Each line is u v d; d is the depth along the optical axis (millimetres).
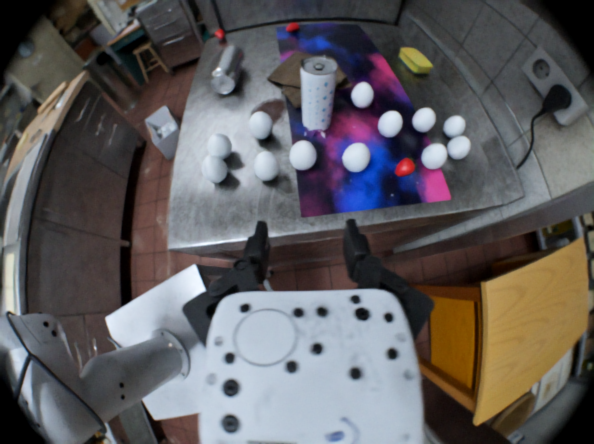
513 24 134
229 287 121
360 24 480
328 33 458
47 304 478
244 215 333
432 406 680
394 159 344
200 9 386
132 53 1423
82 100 697
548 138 181
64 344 121
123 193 1193
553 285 389
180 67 1762
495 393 332
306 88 265
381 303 95
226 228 330
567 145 141
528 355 344
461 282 1111
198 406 305
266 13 457
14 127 858
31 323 85
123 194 1193
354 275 142
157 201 1343
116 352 209
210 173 306
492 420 437
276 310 93
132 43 1362
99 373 149
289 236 330
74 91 597
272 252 502
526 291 404
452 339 639
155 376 237
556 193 188
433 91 391
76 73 1267
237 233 327
